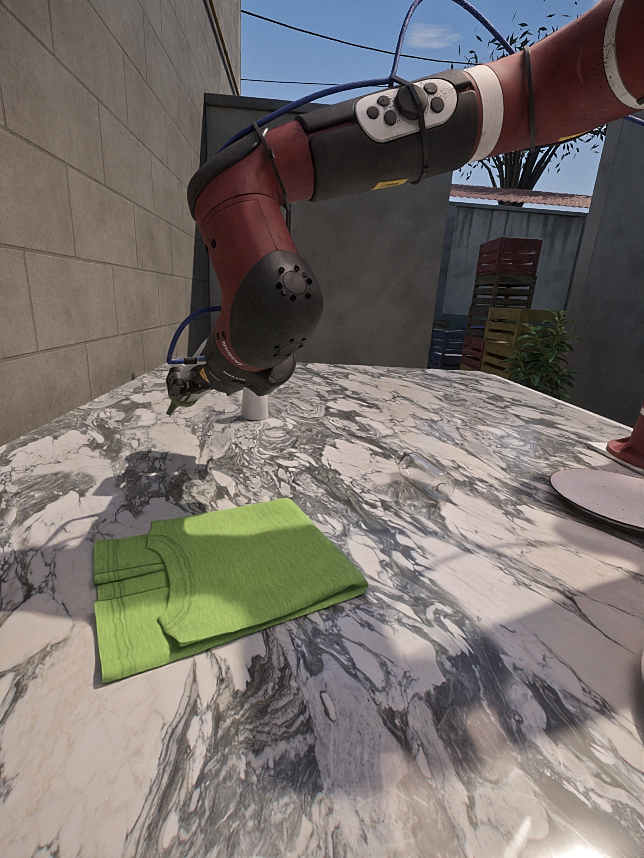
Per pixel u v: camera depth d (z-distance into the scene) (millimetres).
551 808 225
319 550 418
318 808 219
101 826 206
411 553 450
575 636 347
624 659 327
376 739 256
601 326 3596
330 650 319
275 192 411
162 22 1498
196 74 1991
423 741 256
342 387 1289
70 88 930
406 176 448
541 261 8714
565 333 2792
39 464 613
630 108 391
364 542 465
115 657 294
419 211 2408
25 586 366
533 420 1036
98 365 1119
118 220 1205
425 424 943
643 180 3204
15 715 256
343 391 1233
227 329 424
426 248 2472
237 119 2218
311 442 778
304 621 346
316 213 2380
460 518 531
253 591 365
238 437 781
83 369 1040
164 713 263
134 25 1258
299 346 427
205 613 336
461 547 467
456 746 254
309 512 523
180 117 1764
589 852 207
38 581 373
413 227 2433
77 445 694
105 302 1145
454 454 762
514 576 422
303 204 2362
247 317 384
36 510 489
